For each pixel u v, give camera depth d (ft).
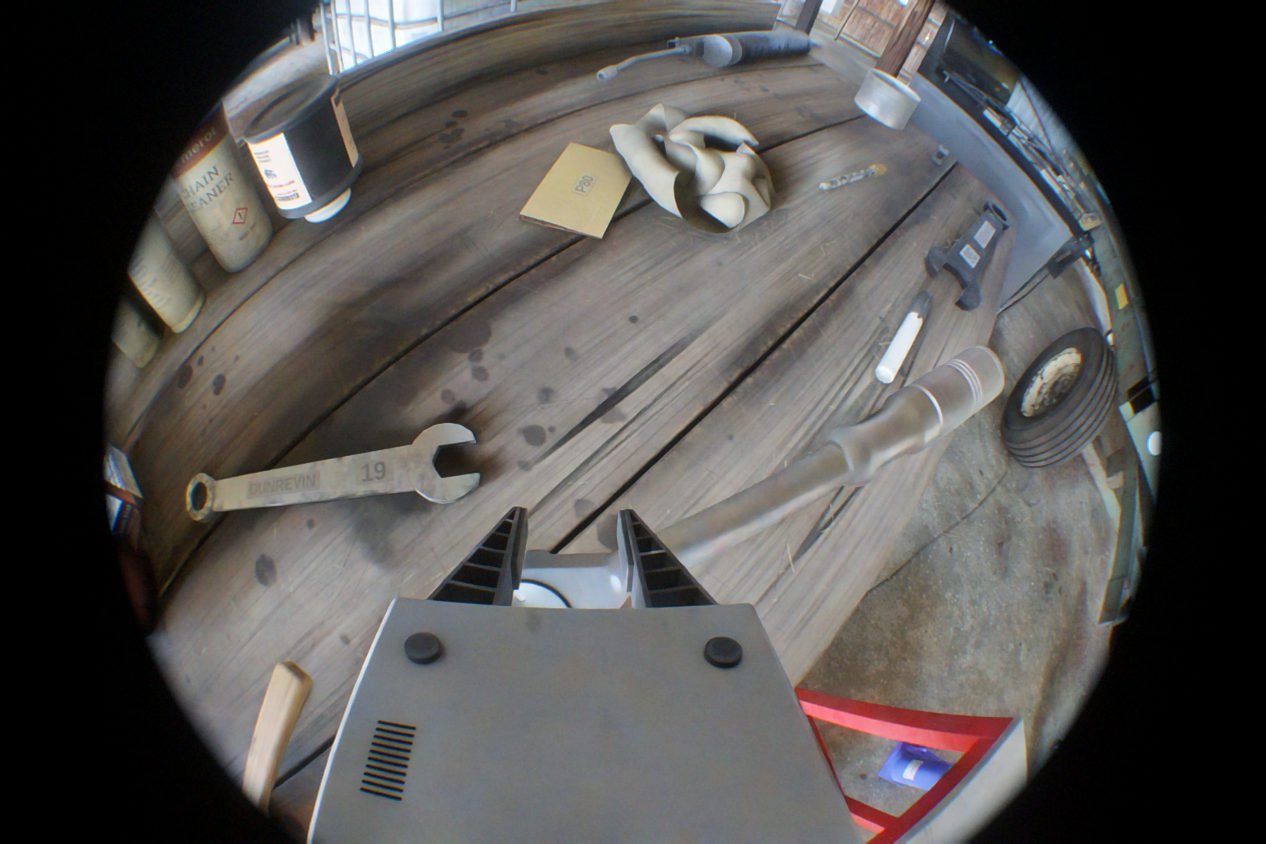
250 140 0.610
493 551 0.407
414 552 0.763
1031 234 2.583
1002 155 2.439
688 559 0.490
